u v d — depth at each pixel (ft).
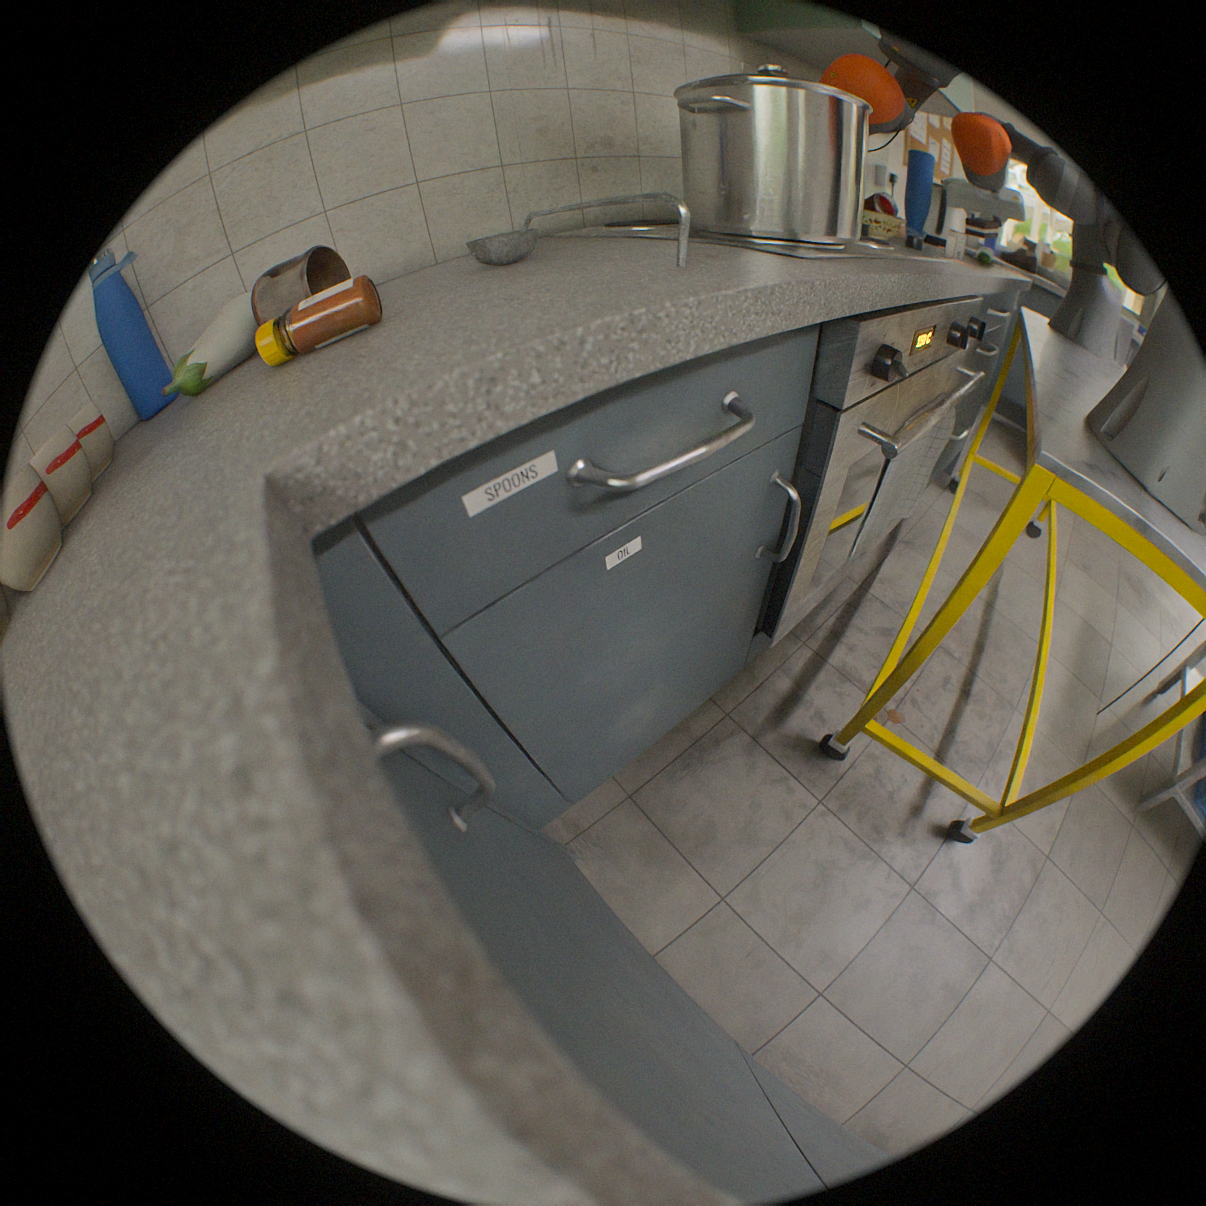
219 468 0.489
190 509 0.424
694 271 0.903
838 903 2.291
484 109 1.293
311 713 0.256
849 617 3.739
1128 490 0.804
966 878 2.183
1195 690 0.704
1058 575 3.776
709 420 1.164
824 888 2.375
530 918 0.787
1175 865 1.342
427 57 0.885
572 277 0.939
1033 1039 1.096
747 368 1.123
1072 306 1.948
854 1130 1.126
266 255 1.222
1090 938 1.454
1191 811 1.255
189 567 0.337
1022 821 2.319
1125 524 0.790
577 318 0.653
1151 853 1.607
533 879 1.093
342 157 1.110
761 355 1.124
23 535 0.356
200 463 0.529
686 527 1.421
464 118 1.285
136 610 0.306
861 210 1.134
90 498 0.678
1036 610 3.523
